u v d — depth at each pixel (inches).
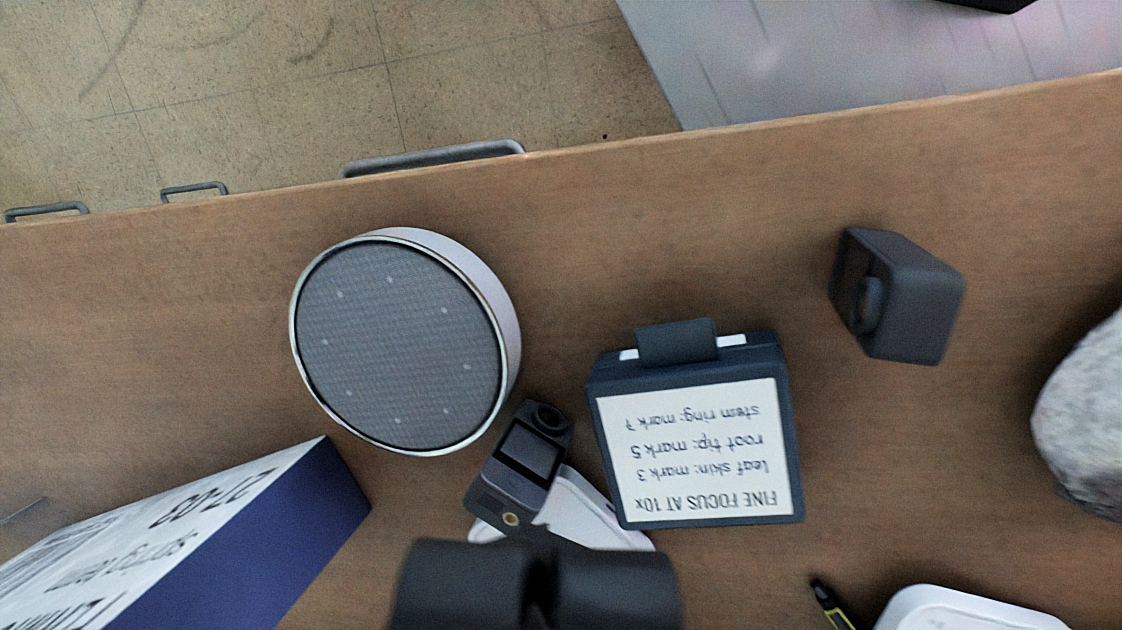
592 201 10.36
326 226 11.85
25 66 47.46
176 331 13.91
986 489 10.56
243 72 43.13
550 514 12.49
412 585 3.38
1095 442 8.50
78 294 14.22
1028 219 8.84
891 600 11.20
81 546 14.45
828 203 9.43
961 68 13.85
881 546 11.50
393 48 39.83
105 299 14.07
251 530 11.36
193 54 43.56
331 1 39.66
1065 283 9.05
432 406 11.23
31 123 49.41
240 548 11.04
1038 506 10.45
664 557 3.72
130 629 9.10
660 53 15.28
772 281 10.11
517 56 38.09
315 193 11.63
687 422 9.82
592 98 37.94
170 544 11.22
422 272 10.20
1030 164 8.58
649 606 3.43
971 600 10.82
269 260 12.50
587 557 3.63
